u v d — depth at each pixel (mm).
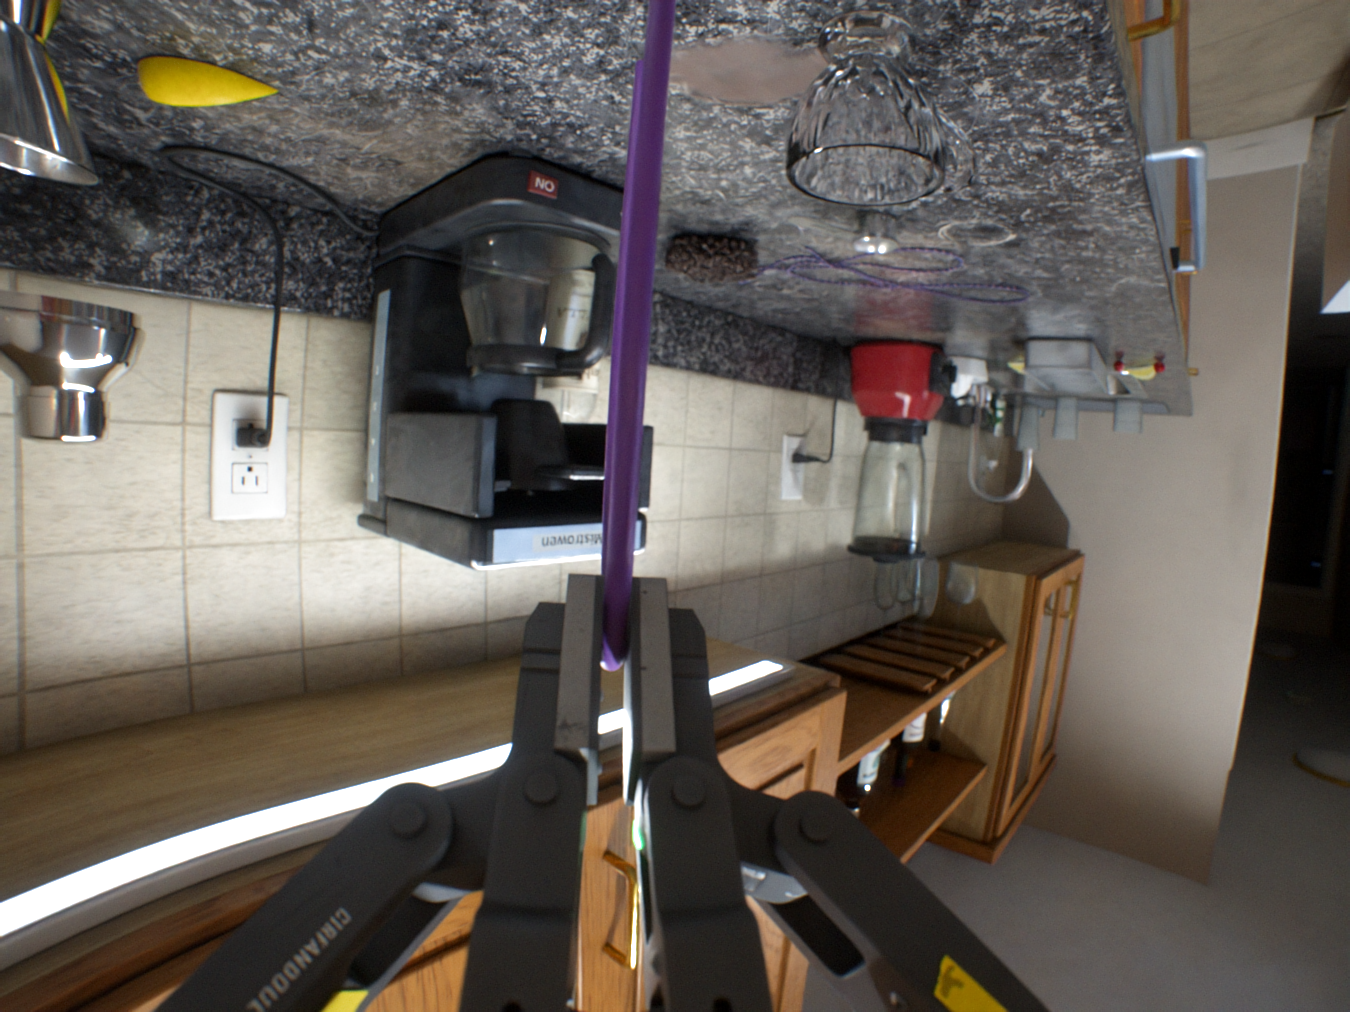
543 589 810
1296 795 2379
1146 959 1522
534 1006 63
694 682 111
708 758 100
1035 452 2233
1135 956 1532
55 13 255
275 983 63
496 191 435
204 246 479
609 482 187
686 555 1006
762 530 1148
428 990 369
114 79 329
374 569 642
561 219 472
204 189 473
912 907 81
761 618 1171
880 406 1142
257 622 552
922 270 677
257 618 552
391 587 658
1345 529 4904
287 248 532
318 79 326
